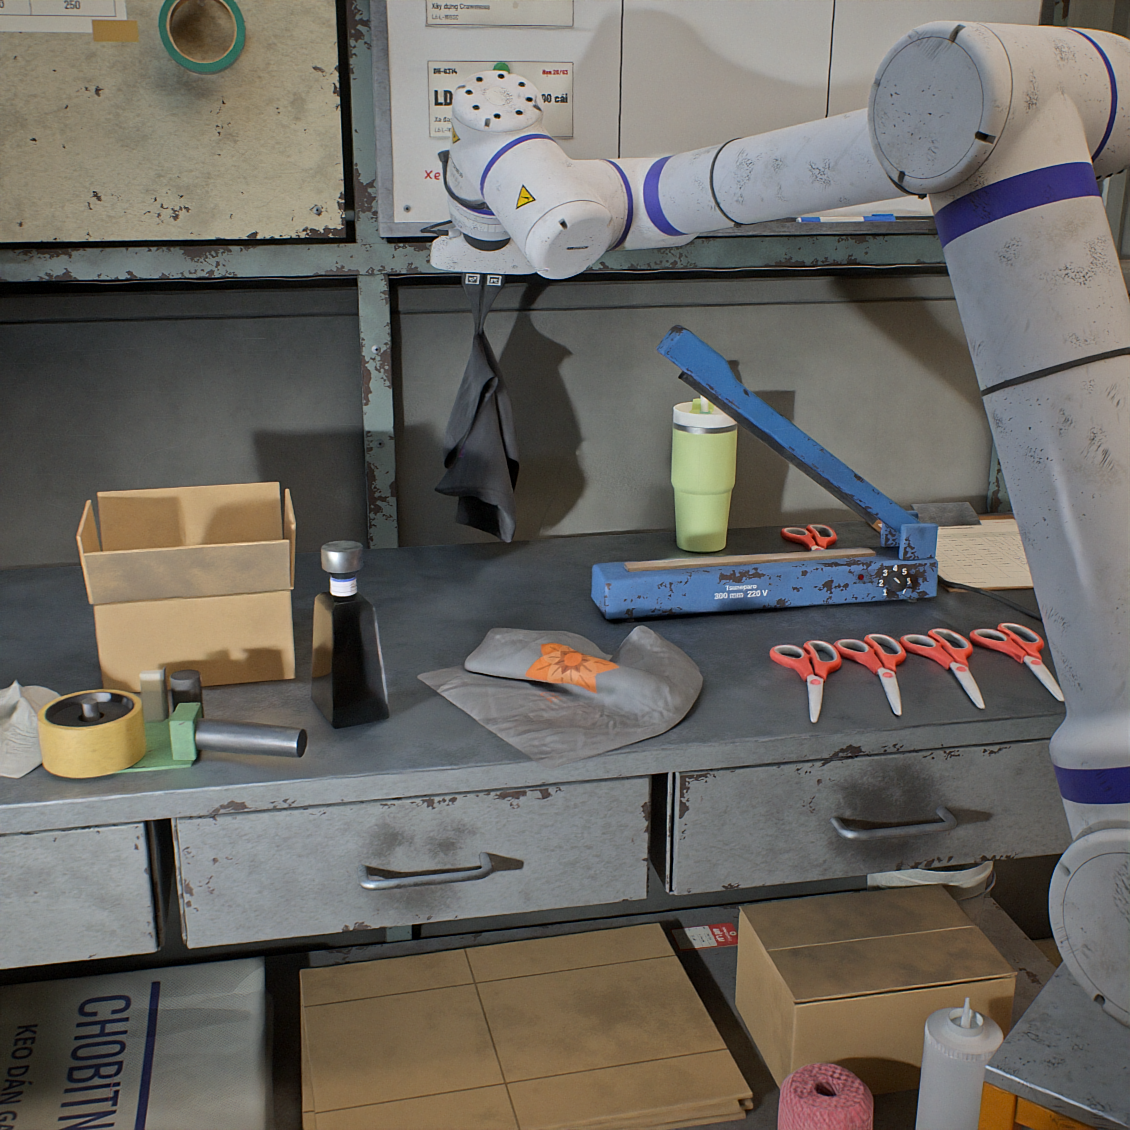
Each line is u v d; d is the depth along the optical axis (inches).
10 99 66.47
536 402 78.24
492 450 71.98
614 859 56.22
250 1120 65.88
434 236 78.69
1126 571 39.04
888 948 72.74
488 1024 74.80
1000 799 59.12
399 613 67.81
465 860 54.87
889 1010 69.87
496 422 72.33
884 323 80.96
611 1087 70.06
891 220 75.56
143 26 66.66
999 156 39.33
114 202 68.77
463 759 52.74
